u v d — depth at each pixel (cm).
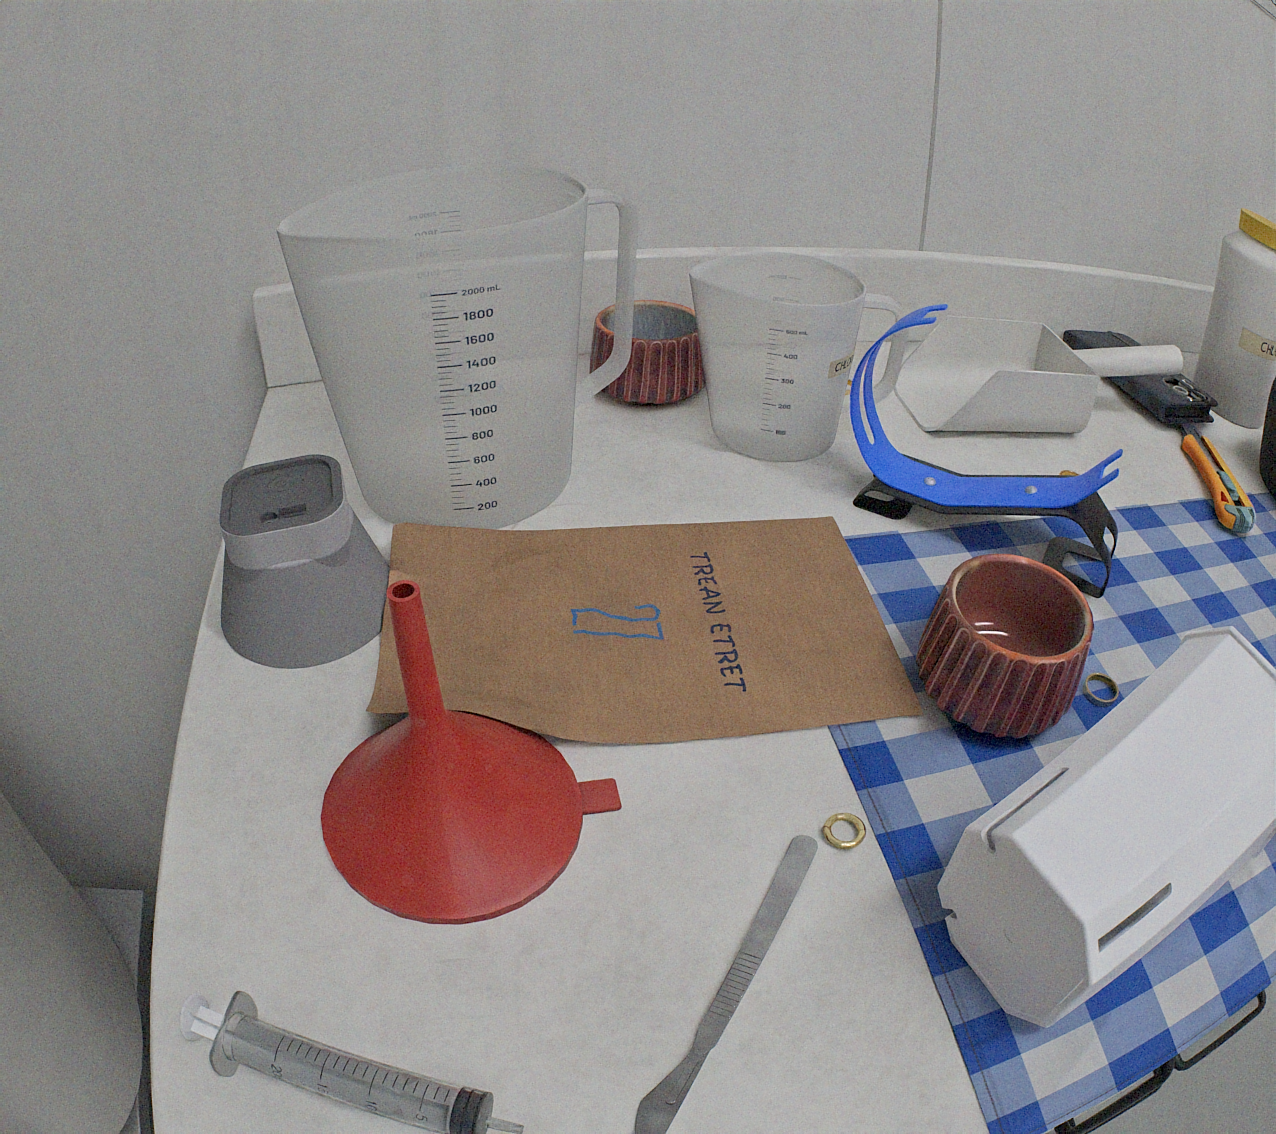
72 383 61.2
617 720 38.4
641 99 57.5
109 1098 59.4
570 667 41.2
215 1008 26.2
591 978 28.8
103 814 93.9
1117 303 71.8
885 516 50.9
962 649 35.8
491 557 47.3
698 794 35.6
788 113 59.6
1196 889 22.2
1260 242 54.8
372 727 38.1
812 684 40.1
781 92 58.4
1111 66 57.9
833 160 62.5
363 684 40.2
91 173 51.1
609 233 63.8
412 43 51.7
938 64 57.7
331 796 34.0
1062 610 38.4
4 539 68.1
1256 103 59.3
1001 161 63.8
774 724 38.3
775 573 46.5
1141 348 59.3
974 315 70.6
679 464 55.1
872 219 66.1
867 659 41.4
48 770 87.7
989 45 56.7
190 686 39.5
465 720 32.1
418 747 30.4
